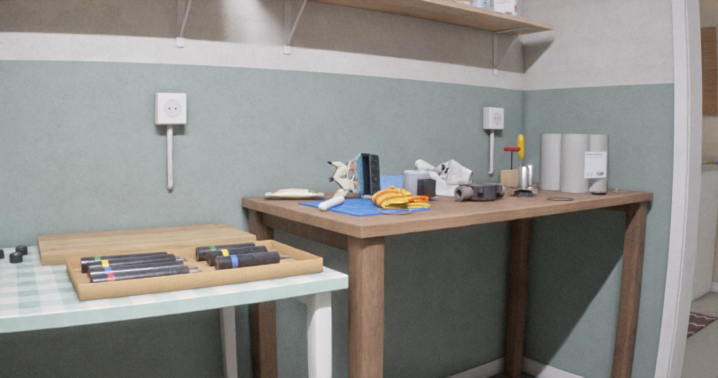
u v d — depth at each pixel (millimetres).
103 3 1435
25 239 1355
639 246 1880
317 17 1824
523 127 2431
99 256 1111
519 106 2409
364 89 1946
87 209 1451
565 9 2207
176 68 1573
